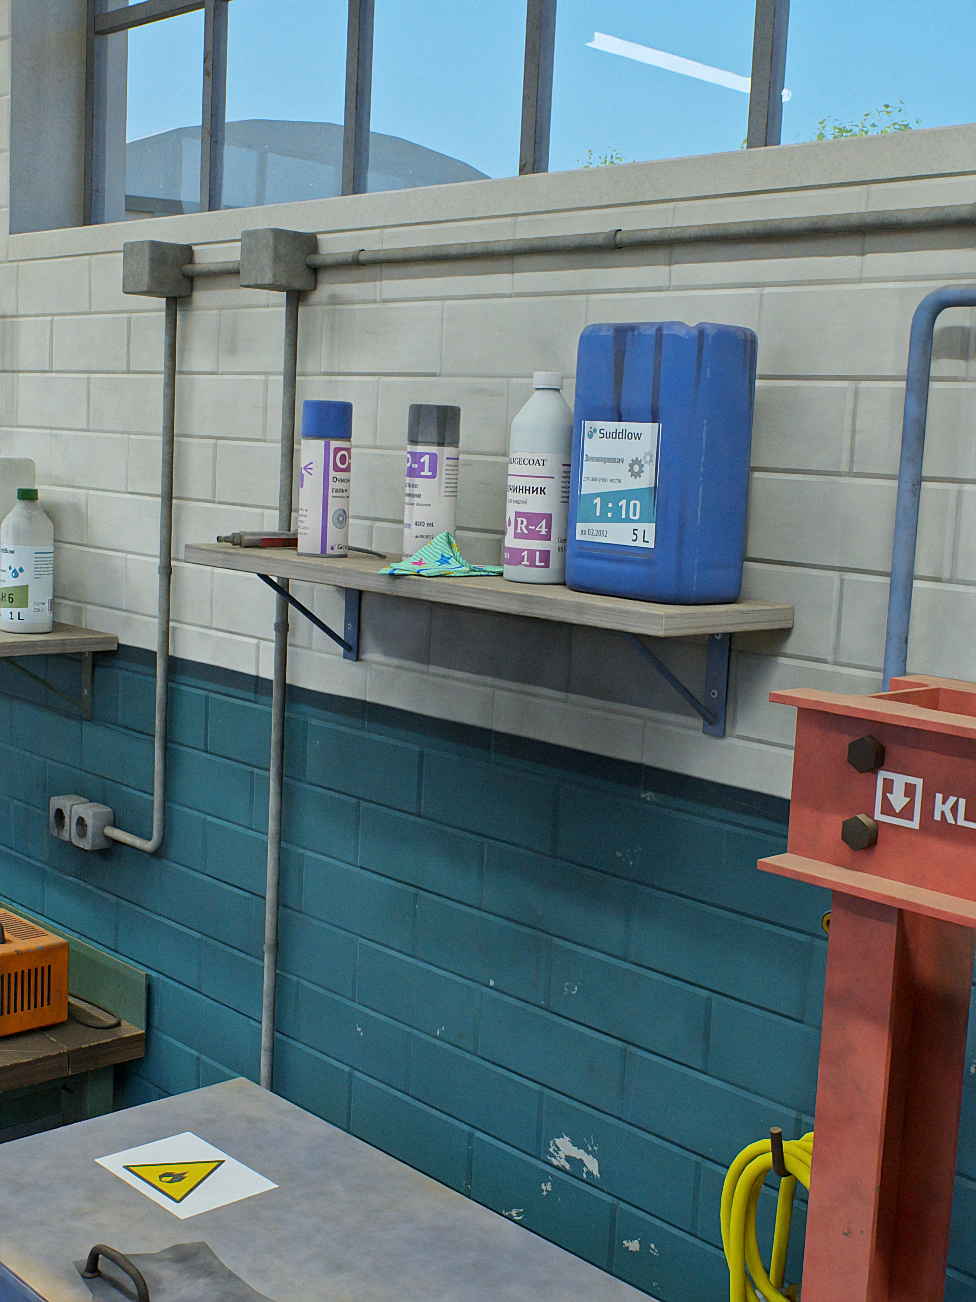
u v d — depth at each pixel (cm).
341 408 208.5
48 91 302.7
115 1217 191.5
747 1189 169.5
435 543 195.9
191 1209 194.3
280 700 243.7
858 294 169.8
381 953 232.6
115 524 278.7
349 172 252.6
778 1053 182.6
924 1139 135.9
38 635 273.5
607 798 199.4
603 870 200.4
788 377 176.9
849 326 170.8
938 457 164.0
